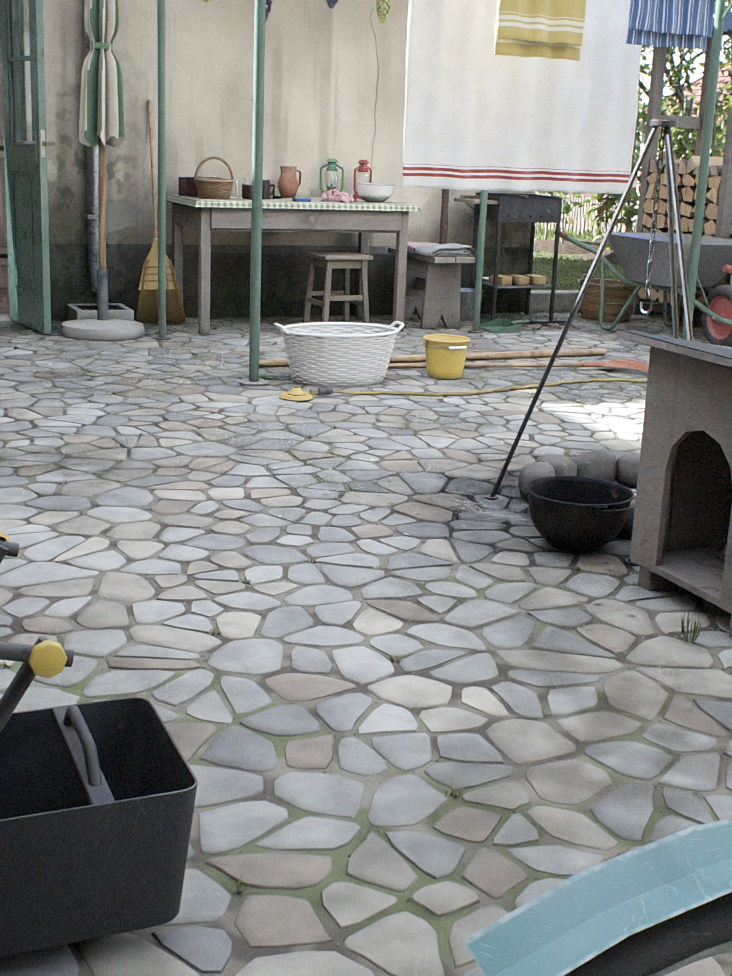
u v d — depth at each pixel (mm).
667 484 3184
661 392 3162
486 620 3037
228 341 7055
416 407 5482
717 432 2974
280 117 7812
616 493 3670
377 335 5845
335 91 7906
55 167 7369
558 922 700
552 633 2972
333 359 5815
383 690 2623
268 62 7697
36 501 3859
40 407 5175
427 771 2291
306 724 2454
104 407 5249
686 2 5983
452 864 1996
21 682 1497
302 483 4193
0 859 1598
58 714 1874
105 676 2634
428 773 2286
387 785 2235
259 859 1986
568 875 1985
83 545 3468
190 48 7497
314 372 5844
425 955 1769
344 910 1864
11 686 1499
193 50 7507
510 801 2198
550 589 3270
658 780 2302
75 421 4948
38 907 1645
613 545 3661
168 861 1699
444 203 8248
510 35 5665
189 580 3240
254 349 5806
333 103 7920
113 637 2840
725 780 2310
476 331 7783
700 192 6544
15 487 4019
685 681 2727
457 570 3391
